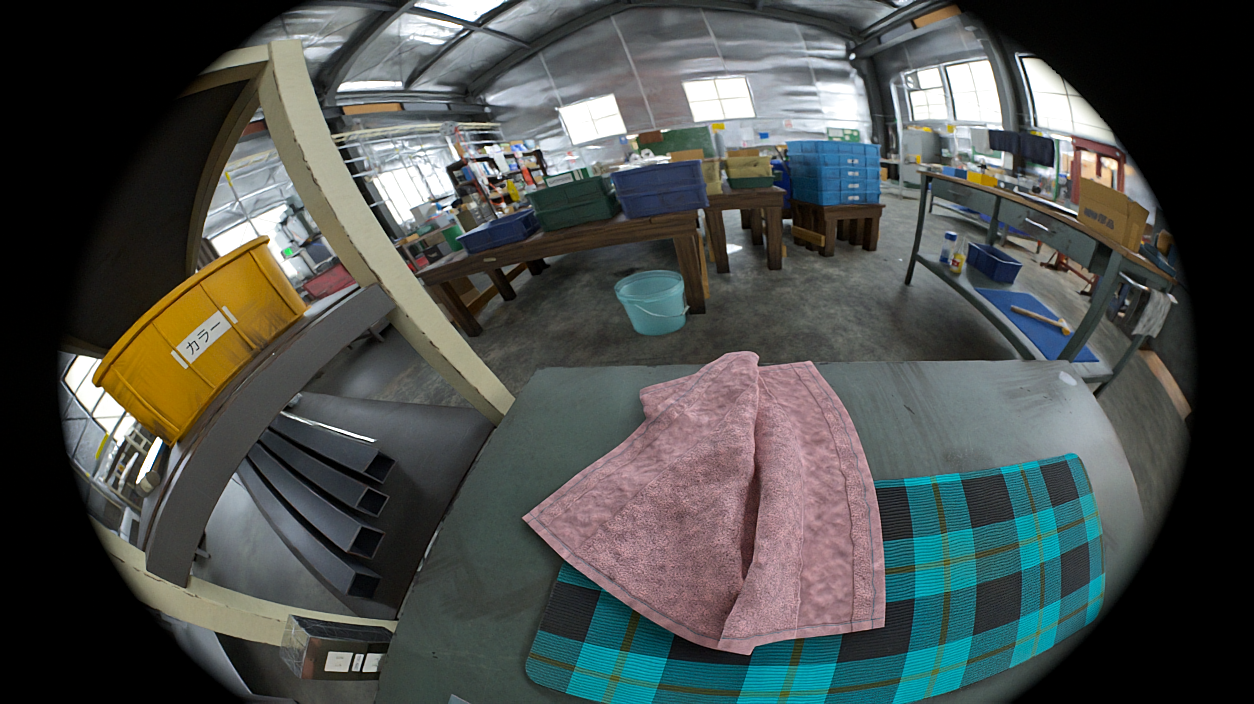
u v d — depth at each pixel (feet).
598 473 0.916
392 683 0.315
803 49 11.059
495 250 4.466
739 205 4.927
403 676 0.353
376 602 0.823
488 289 7.047
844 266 5.588
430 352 1.188
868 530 0.567
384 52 6.400
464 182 13.002
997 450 0.578
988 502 0.472
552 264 9.428
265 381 0.532
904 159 9.428
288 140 0.375
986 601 0.251
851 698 0.197
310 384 7.232
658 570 0.633
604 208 4.273
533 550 0.753
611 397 1.207
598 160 26.613
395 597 0.858
